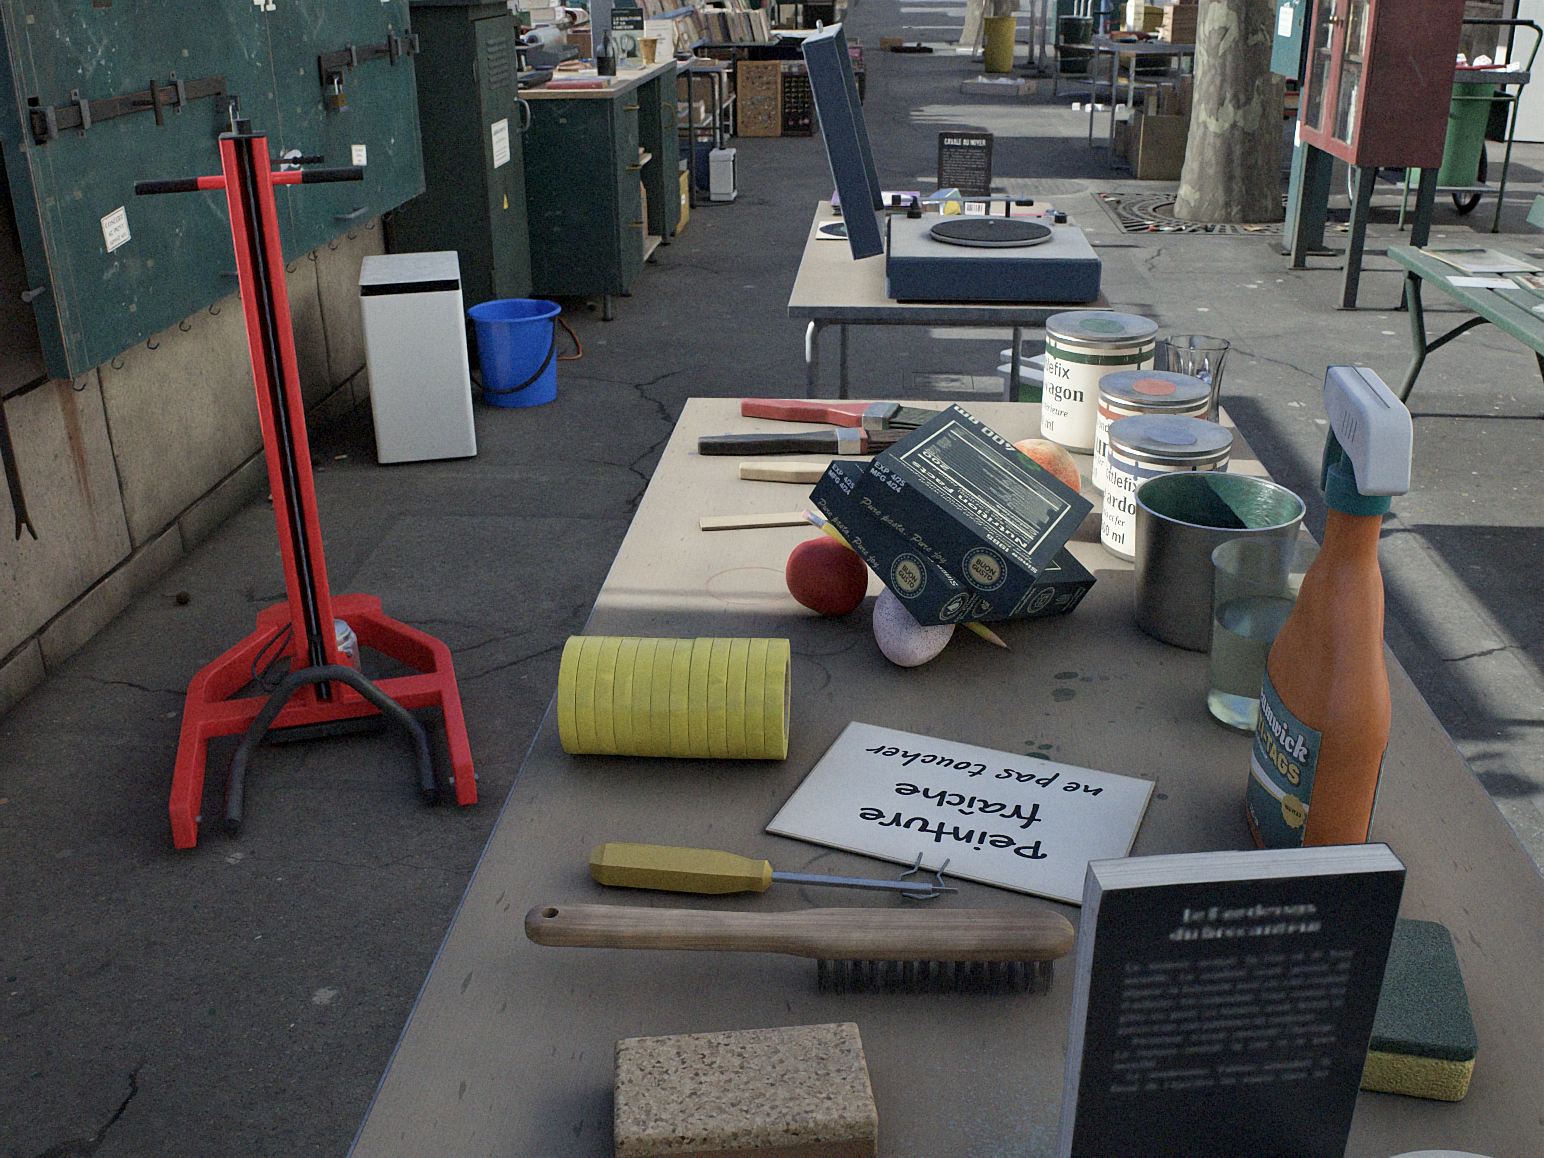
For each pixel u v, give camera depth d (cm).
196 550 323.0
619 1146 58.5
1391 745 91.9
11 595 256.9
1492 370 449.8
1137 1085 53.7
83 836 217.9
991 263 219.5
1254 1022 52.8
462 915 76.8
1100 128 1049.0
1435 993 65.2
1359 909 51.0
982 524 97.0
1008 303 223.1
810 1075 61.6
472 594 299.5
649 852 78.2
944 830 83.3
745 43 999.0
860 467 103.1
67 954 191.8
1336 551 73.9
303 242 333.8
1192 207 697.1
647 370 455.4
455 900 203.1
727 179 748.4
